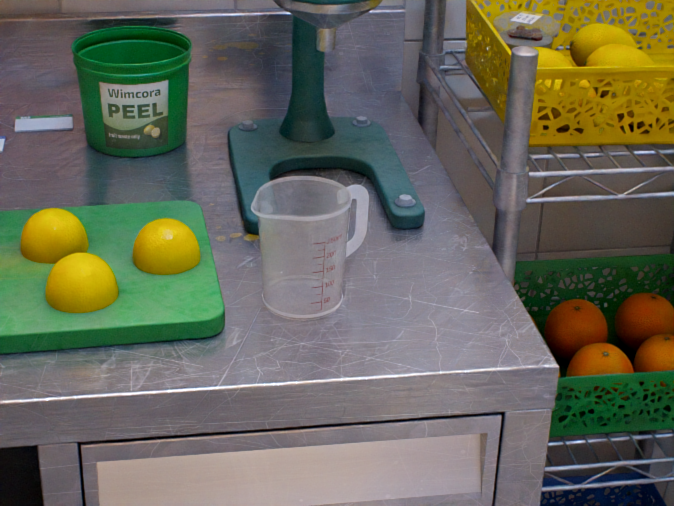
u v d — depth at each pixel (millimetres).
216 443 949
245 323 1007
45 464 934
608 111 1200
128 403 919
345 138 1313
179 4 1432
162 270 1037
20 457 1457
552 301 1597
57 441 925
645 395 1456
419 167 1290
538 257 1669
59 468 937
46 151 1303
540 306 1598
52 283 983
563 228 1654
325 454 990
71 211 1139
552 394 976
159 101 1269
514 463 1004
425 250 1127
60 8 1415
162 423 932
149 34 1345
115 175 1254
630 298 1523
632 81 1186
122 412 921
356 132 1328
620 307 1526
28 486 1411
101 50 1336
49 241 1045
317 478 992
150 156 1298
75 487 948
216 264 1094
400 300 1046
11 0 1400
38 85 1414
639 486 1817
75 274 977
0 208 1181
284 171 1268
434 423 972
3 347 954
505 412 979
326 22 1127
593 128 1210
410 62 1510
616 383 1389
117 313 981
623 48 1304
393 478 1002
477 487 1014
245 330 998
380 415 959
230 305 1032
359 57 1458
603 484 1358
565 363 1513
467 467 1010
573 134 1209
